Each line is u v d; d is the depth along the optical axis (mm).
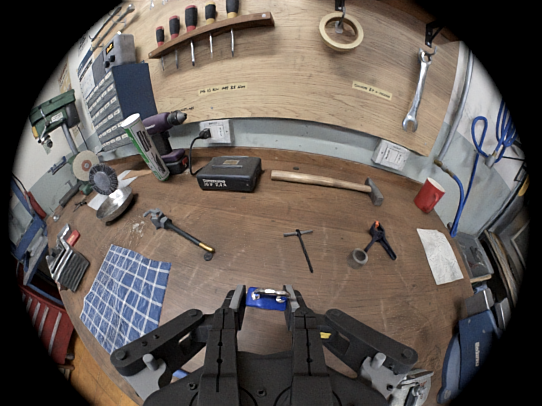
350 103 279
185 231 261
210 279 198
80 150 590
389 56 141
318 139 406
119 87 178
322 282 197
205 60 240
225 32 172
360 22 97
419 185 374
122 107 226
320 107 311
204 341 62
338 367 108
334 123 334
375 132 312
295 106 325
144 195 349
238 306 82
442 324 100
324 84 261
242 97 327
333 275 204
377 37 113
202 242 233
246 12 125
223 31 165
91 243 211
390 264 208
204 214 294
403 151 310
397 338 117
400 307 150
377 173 409
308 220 285
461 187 187
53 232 199
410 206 328
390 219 289
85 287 132
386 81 196
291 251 236
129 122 189
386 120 274
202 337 62
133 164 561
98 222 265
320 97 290
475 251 301
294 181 372
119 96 196
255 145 467
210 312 164
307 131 395
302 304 90
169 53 203
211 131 418
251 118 397
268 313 168
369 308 161
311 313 73
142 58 192
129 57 145
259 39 192
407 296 160
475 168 195
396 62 144
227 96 328
